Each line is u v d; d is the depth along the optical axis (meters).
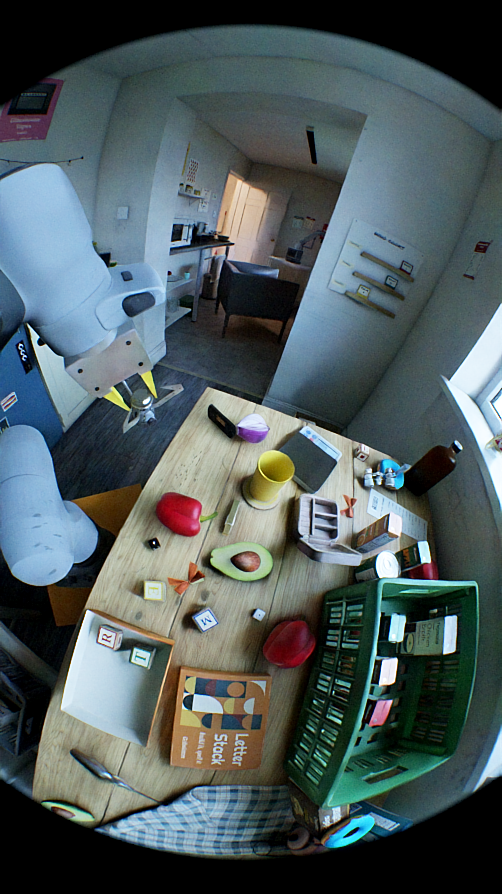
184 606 0.339
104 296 0.154
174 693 0.232
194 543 0.415
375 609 0.241
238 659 0.295
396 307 0.977
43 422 1.000
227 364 2.071
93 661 0.226
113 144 0.463
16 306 0.094
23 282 0.088
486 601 0.274
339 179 1.871
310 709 0.221
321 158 1.347
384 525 0.402
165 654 0.274
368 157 0.445
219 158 1.435
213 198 1.944
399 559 0.407
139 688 0.220
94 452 1.254
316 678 0.267
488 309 0.462
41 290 0.104
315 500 0.509
